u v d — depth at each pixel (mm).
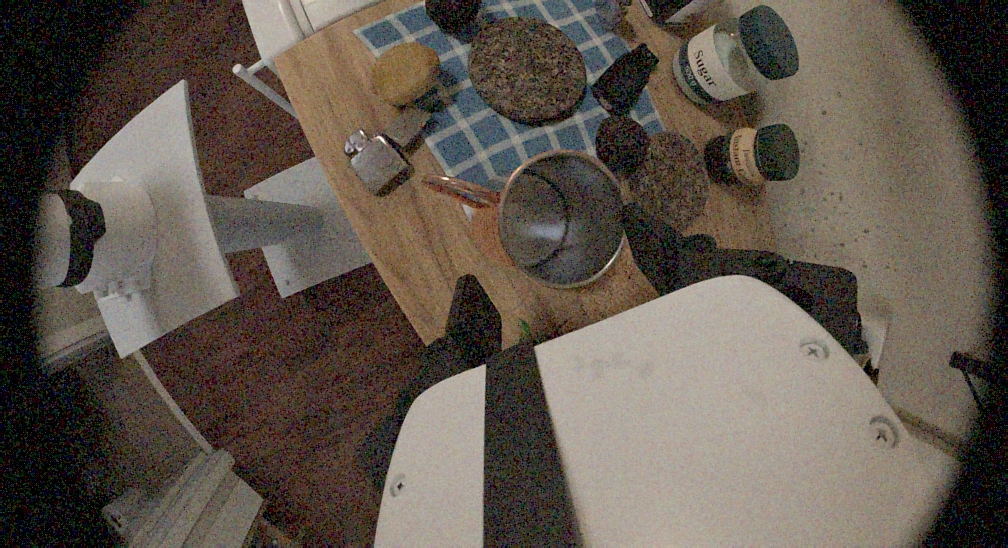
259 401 1009
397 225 241
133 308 247
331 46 189
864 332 252
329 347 1051
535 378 59
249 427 1013
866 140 180
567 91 236
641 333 57
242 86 740
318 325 1024
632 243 123
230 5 604
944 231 123
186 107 224
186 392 895
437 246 253
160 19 474
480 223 209
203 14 568
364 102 211
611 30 241
